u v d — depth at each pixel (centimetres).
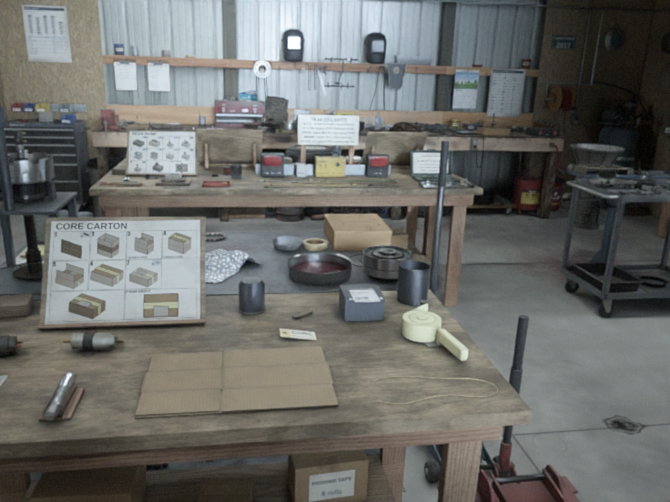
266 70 638.7
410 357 155.0
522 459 253.0
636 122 674.9
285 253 236.7
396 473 218.0
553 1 670.7
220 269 213.9
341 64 655.7
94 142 567.5
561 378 321.1
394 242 457.6
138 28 626.0
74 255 169.4
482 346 355.4
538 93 700.4
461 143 624.0
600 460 254.0
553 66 693.4
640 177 418.7
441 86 684.0
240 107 628.1
